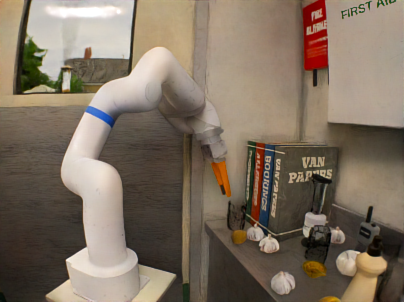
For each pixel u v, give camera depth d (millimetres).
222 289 757
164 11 713
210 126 638
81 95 665
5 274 619
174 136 786
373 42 476
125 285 397
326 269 501
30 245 651
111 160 724
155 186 787
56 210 676
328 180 613
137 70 445
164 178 794
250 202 848
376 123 498
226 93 829
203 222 868
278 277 464
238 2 794
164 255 833
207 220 873
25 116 605
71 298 381
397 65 423
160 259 829
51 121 639
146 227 794
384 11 425
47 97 626
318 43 788
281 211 690
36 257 662
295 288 473
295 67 922
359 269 364
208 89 804
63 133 658
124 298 396
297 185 698
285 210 696
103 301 379
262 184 774
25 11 568
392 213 567
